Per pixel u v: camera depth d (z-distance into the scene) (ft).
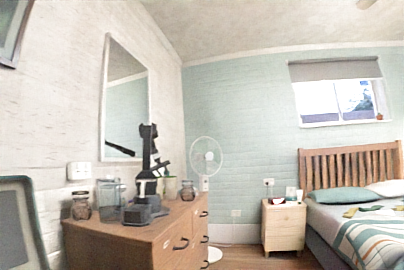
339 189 4.315
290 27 5.036
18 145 1.696
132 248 1.672
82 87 2.688
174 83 7.046
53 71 2.156
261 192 6.416
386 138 4.576
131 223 2.005
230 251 5.972
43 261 1.514
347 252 2.280
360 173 4.826
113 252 1.758
